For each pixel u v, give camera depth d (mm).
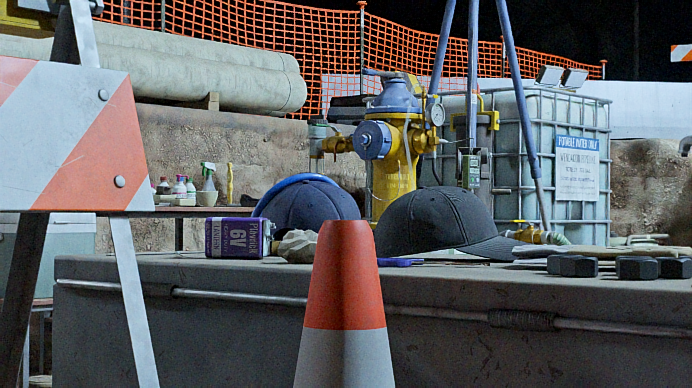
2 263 4218
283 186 1986
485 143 5521
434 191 1808
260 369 1582
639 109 11610
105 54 6219
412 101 5010
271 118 6872
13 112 1324
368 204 6475
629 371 1222
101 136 1419
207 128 6424
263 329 1580
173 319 1702
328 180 2026
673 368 1190
